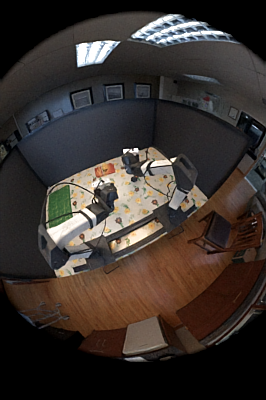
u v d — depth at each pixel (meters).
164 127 0.932
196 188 0.877
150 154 1.187
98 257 0.476
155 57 0.762
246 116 1.351
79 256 0.308
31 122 1.464
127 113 0.803
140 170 0.490
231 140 0.419
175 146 0.931
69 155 0.800
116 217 0.710
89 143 0.841
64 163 0.820
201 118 0.536
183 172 0.331
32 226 0.420
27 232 0.340
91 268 0.435
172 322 0.439
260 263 0.315
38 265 0.274
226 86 1.093
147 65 1.250
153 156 1.162
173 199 0.506
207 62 0.454
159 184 0.903
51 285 0.653
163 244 1.345
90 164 1.018
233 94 1.253
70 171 0.925
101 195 0.384
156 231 0.612
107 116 0.736
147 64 1.183
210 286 0.729
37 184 0.666
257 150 1.440
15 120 0.935
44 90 0.971
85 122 0.671
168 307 0.671
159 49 0.460
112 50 0.450
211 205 1.730
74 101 2.040
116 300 0.763
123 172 0.992
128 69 1.570
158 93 2.972
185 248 1.280
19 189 0.385
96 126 0.755
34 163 0.589
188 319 0.312
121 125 0.875
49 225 0.608
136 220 0.699
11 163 0.307
